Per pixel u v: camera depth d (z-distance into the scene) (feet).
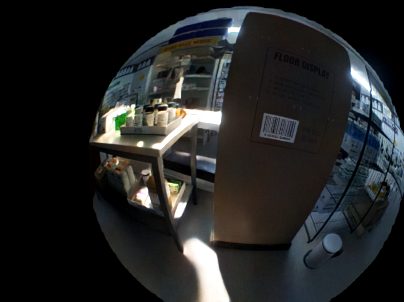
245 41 1.179
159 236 2.706
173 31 6.539
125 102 18.884
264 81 1.464
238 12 4.676
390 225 2.762
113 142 1.216
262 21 0.941
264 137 1.795
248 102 1.589
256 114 1.659
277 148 1.864
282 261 2.787
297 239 3.428
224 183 2.108
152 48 9.980
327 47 1.067
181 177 4.191
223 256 2.760
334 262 2.534
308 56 1.239
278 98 1.562
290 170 2.020
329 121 1.670
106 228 1.567
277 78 1.440
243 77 1.440
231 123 1.707
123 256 1.322
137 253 1.874
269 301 1.680
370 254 2.036
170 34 7.299
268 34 1.102
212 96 6.768
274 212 2.409
